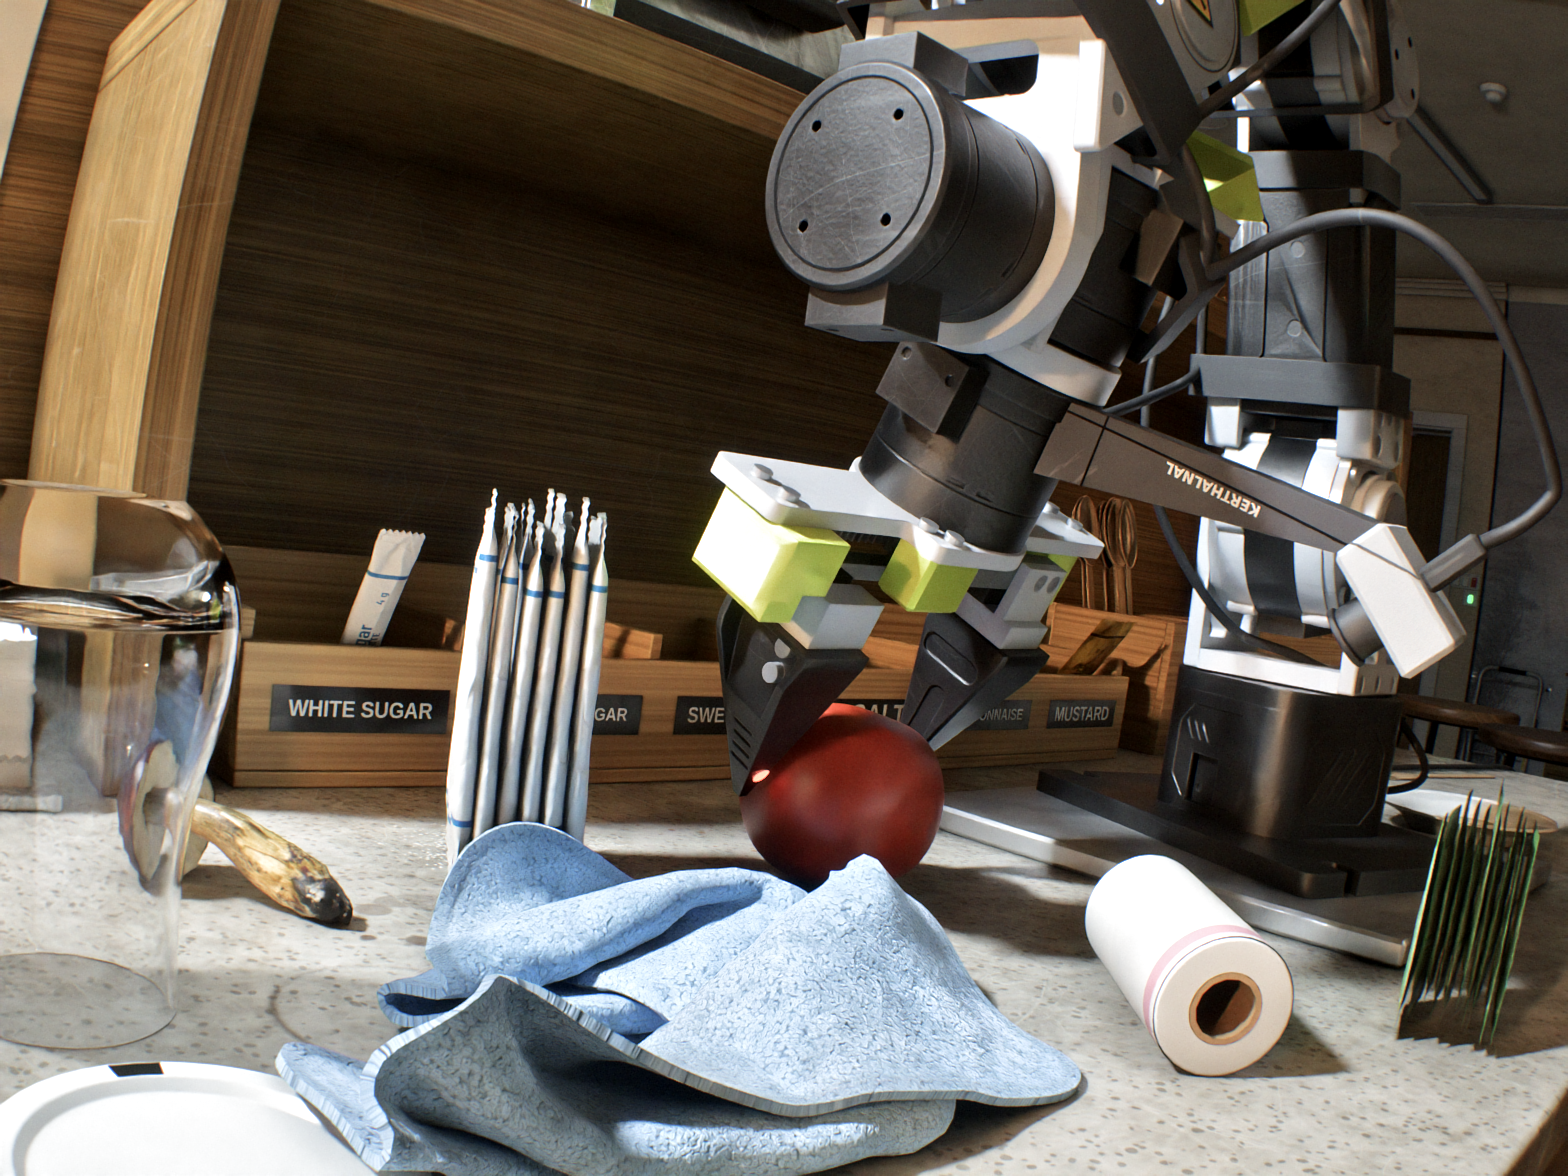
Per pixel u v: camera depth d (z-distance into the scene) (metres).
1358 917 0.393
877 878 0.287
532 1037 0.198
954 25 0.326
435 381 0.638
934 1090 0.224
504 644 0.323
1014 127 0.312
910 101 0.278
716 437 0.768
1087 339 0.338
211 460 0.563
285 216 0.568
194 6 0.378
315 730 0.427
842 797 0.376
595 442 0.710
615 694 0.513
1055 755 0.727
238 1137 0.167
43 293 0.493
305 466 0.597
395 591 0.434
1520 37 3.307
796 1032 0.229
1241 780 0.485
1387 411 0.461
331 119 0.532
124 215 0.406
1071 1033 0.297
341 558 0.514
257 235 0.560
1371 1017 0.320
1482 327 6.257
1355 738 0.482
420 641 0.493
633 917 0.271
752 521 0.322
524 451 0.680
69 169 0.490
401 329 0.621
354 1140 0.161
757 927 0.281
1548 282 5.854
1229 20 0.332
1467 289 6.281
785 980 0.243
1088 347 0.340
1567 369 5.877
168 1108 0.170
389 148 0.580
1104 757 0.764
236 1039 0.224
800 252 0.300
